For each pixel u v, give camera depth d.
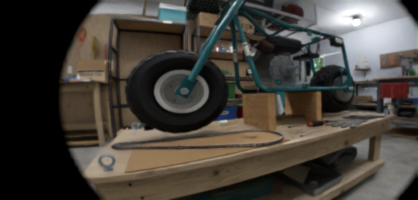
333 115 1.024
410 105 3.033
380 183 0.812
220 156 0.406
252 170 0.460
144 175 0.314
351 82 0.938
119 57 2.113
